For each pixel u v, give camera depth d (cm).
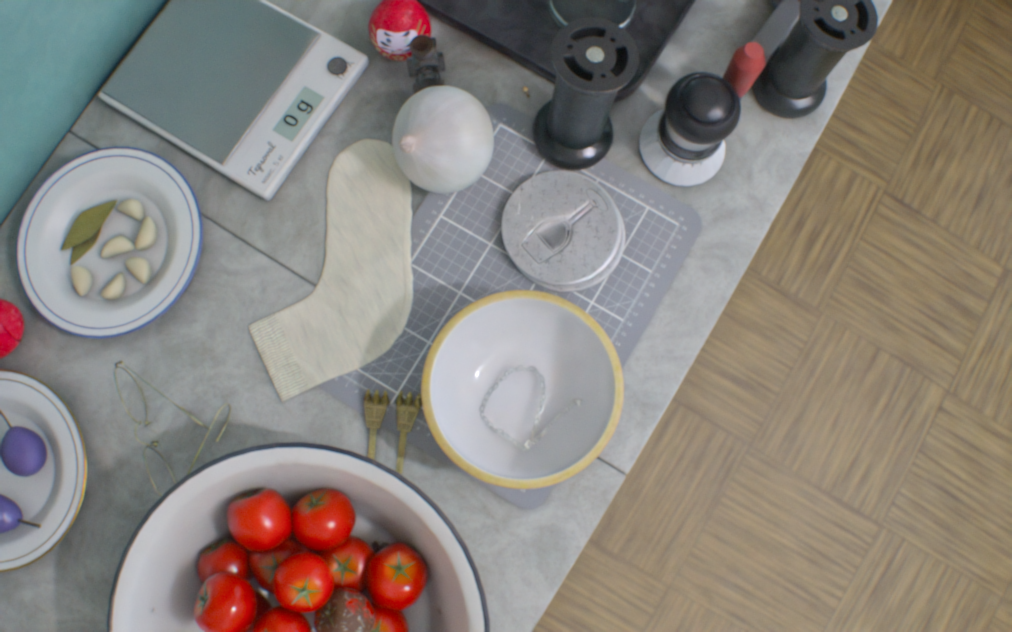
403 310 71.6
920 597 151.3
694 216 74.1
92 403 69.9
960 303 162.1
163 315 71.5
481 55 76.7
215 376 70.7
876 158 167.2
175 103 73.0
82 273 70.0
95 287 71.2
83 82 73.0
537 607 68.0
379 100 75.6
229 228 73.1
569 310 65.2
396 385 70.7
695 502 153.6
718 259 73.8
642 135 74.9
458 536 60.7
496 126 75.1
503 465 66.4
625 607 149.8
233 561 63.5
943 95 170.5
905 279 162.6
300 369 70.7
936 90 170.6
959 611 150.9
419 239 73.0
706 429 156.2
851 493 154.6
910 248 163.9
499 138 74.9
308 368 70.6
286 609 61.4
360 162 74.2
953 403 158.3
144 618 60.7
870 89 170.0
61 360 70.5
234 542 65.1
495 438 68.5
